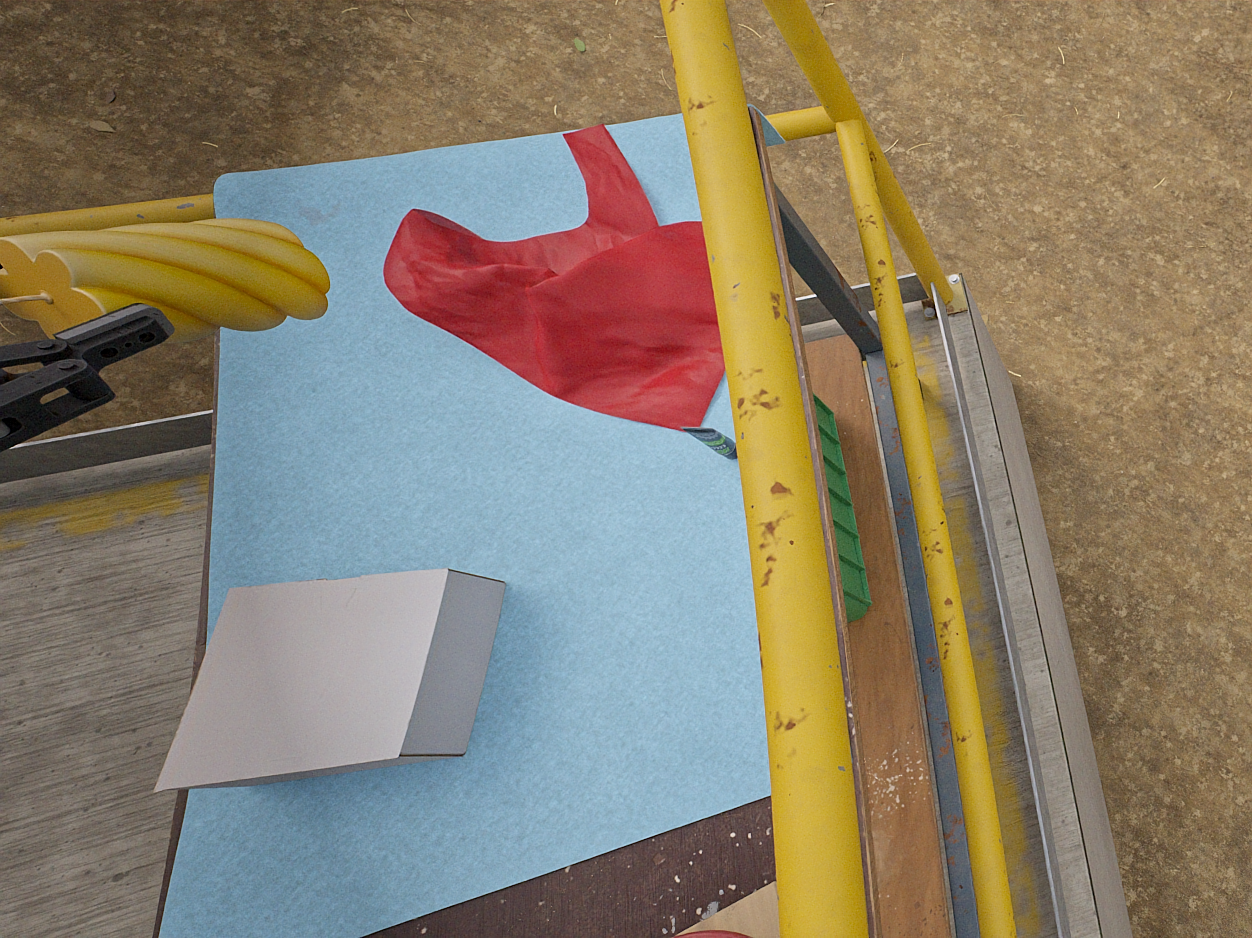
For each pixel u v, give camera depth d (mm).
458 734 927
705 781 923
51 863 1672
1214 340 2638
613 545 999
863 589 1508
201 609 988
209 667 895
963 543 1813
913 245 1750
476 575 954
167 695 1747
